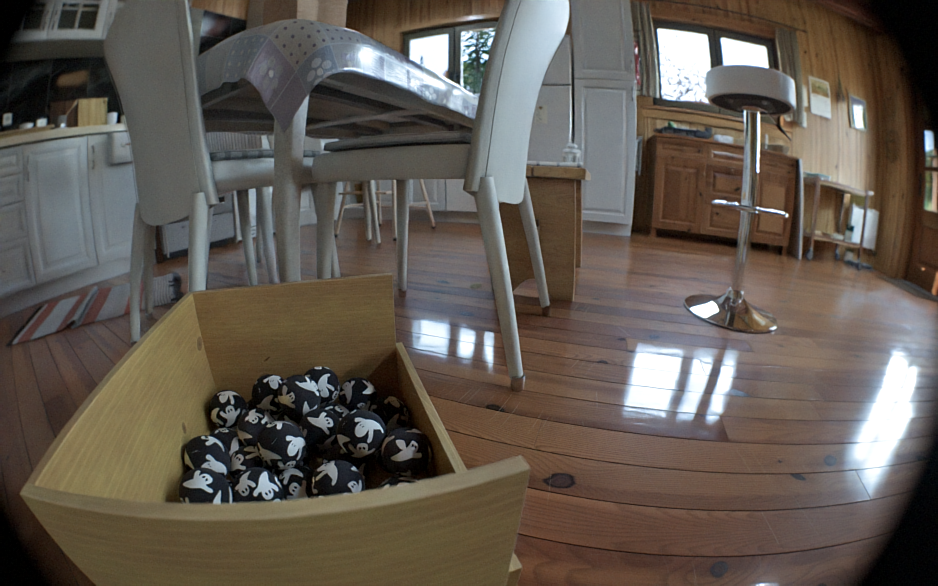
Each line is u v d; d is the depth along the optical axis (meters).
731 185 2.316
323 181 0.763
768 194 2.190
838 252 2.215
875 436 0.349
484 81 0.591
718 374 0.707
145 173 0.612
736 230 2.395
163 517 0.121
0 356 0.540
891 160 1.577
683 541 0.326
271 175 0.734
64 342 0.737
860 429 0.389
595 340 0.923
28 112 0.966
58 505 0.093
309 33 0.554
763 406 0.560
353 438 0.401
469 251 2.010
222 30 2.275
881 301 1.105
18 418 0.362
